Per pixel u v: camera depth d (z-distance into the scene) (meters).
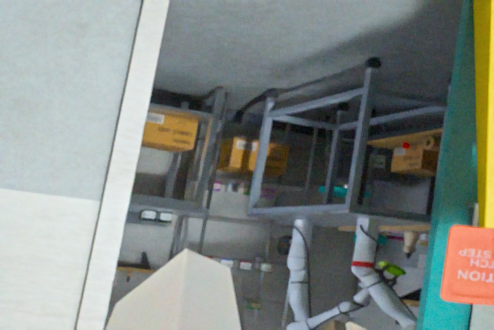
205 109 5.886
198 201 5.144
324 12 3.608
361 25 3.734
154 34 2.467
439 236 2.916
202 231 5.263
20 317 2.282
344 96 4.363
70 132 2.373
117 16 2.449
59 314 2.318
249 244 5.916
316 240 6.092
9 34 2.340
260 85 5.113
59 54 2.382
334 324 0.105
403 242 5.789
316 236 6.095
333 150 5.273
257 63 4.592
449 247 2.535
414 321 4.263
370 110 4.173
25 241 2.305
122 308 0.100
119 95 2.430
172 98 5.785
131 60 2.439
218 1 3.610
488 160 2.511
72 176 2.363
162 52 4.570
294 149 6.097
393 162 5.353
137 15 2.469
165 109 5.141
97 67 2.415
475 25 2.750
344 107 5.319
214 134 5.218
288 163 6.072
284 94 5.292
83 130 2.385
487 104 2.535
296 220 4.919
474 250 2.534
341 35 3.915
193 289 0.091
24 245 2.303
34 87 2.350
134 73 2.436
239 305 0.096
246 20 3.837
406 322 4.276
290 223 6.035
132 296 0.100
